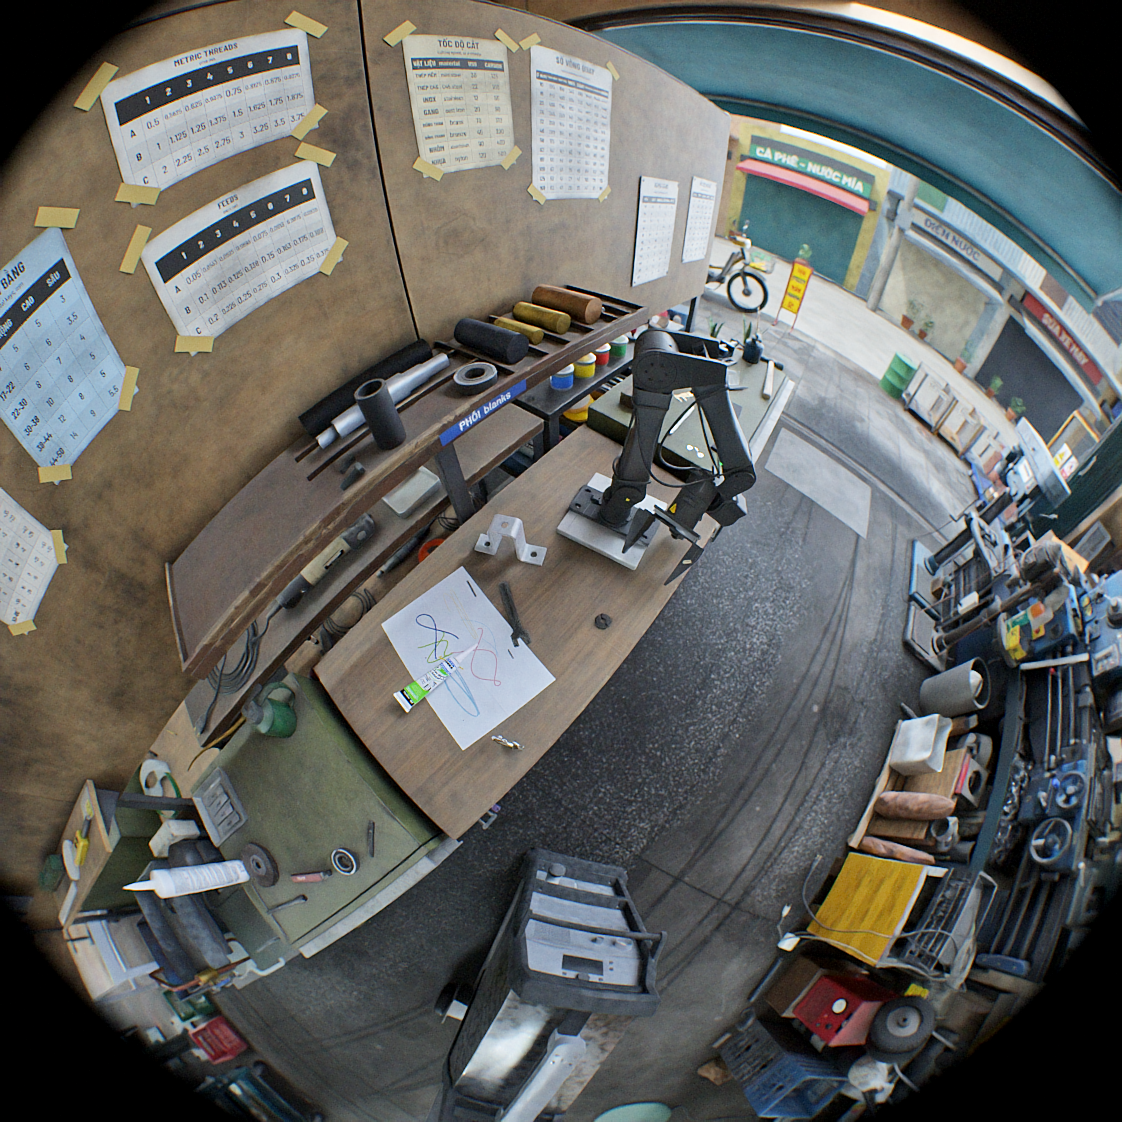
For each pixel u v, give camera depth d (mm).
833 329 3616
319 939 227
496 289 471
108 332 91
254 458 323
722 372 388
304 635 592
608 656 612
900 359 2313
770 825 920
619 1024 176
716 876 828
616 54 195
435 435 342
